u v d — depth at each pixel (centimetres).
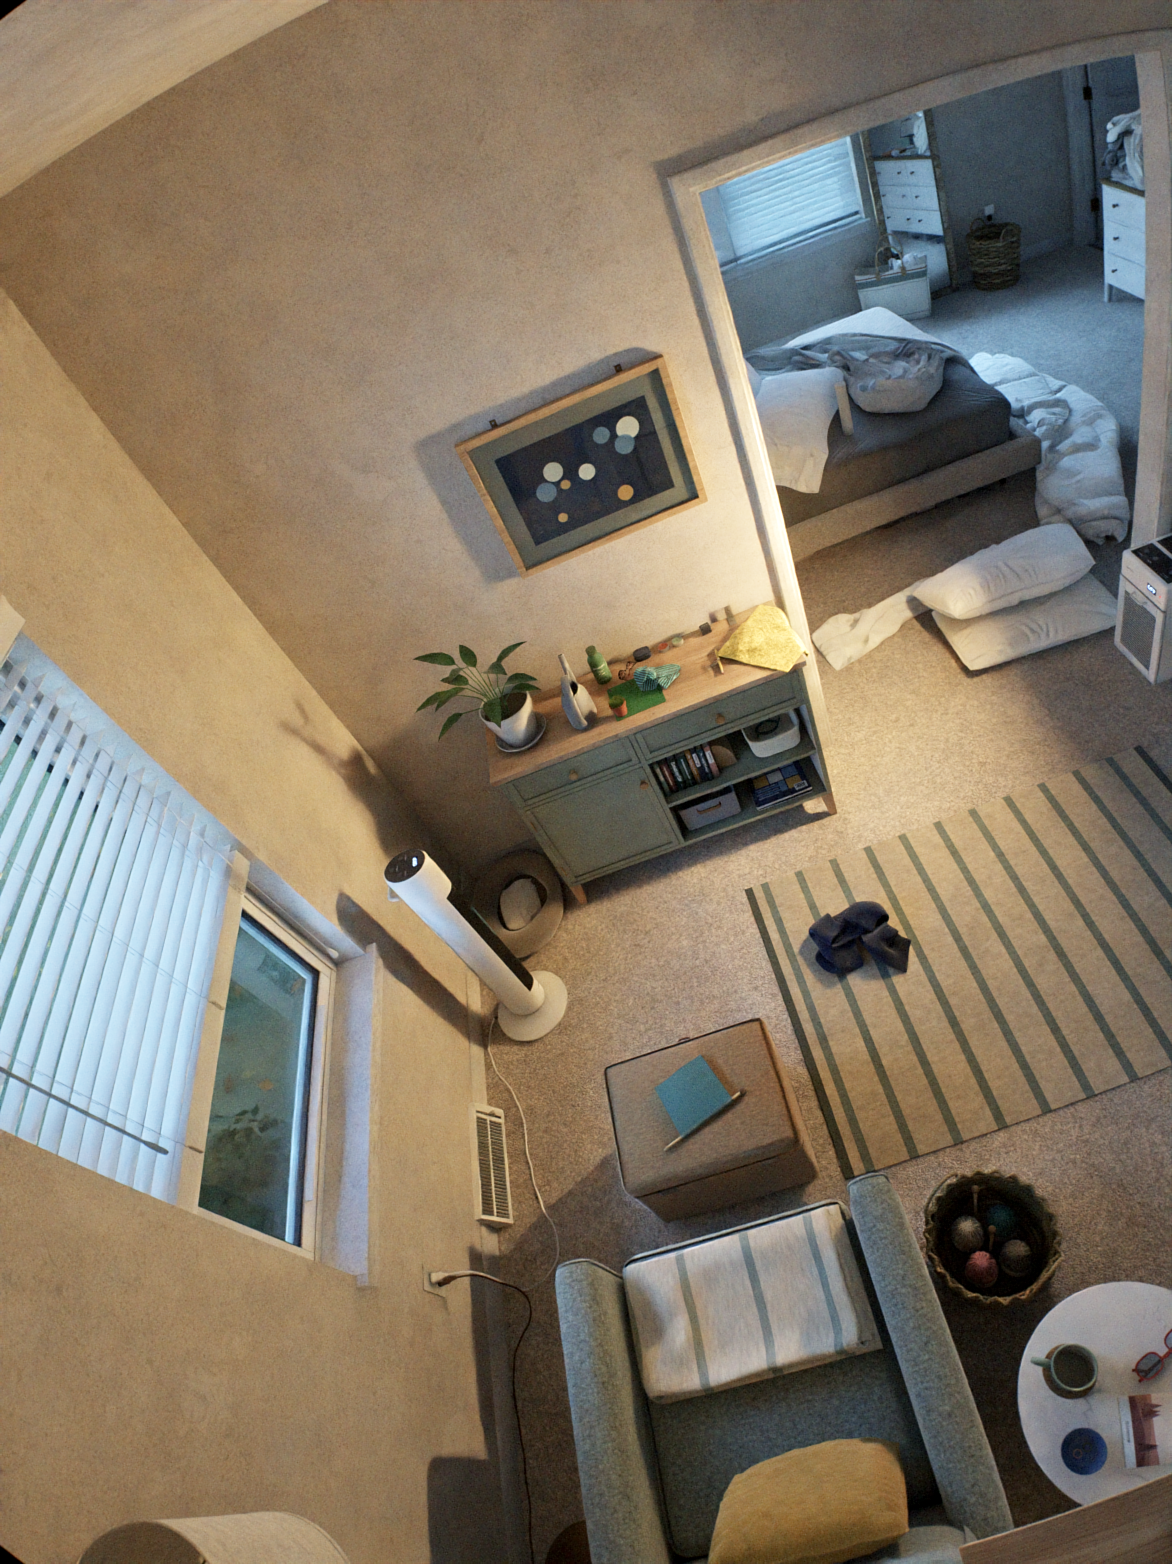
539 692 293.7
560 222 193.4
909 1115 234.7
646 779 282.7
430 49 163.4
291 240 186.1
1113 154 414.7
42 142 126.3
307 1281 166.0
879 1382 161.8
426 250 193.0
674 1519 157.9
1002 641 321.6
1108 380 429.6
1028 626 320.1
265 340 200.9
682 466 242.0
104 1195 127.4
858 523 394.3
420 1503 167.1
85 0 56.2
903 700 336.2
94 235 176.2
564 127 178.8
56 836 152.0
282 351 203.5
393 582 254.8
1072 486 362.7
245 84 161.5
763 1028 226.8
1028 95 480.2
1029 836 277.2
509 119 176.0
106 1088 141.2
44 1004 135.0
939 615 348.9
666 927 306.2
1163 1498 80.8
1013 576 312.8
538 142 180.3
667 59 171.5
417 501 238.1
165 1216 137.9
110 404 204.0
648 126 181.1
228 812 204.6
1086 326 473.1
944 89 180.3
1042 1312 191.7
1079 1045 229.3
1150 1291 143.1
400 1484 164.1
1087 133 491.2
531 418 224.2
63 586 172.1
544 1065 287.3
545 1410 216.4
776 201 518.3
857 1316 167.4
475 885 353.7
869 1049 251.2
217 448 217.5
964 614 316.3
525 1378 223.7
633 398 225.8
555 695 287.5
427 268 196.0
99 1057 140.7
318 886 233.8
